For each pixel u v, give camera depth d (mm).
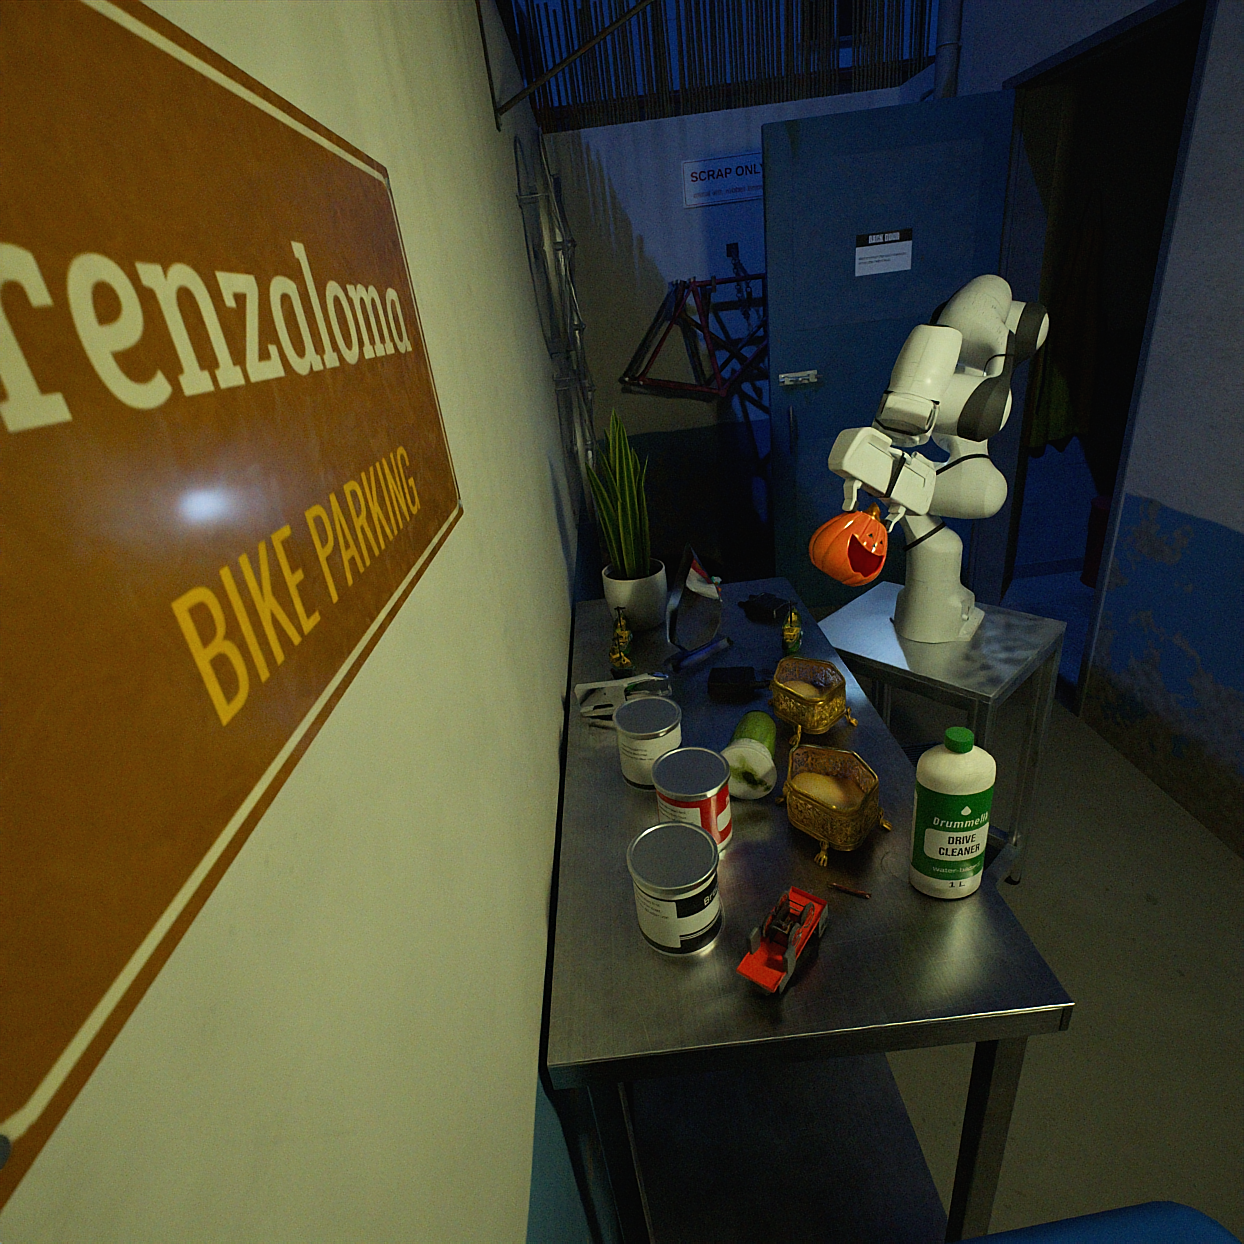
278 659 303
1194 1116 1336
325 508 370
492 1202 519
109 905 195
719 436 3887
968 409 1075
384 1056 367
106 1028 189
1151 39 2008
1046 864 1914
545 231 1719
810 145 2465
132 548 222
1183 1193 1232
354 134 511
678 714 1068
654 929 806
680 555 4061
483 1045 546
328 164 439
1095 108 2708
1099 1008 1543
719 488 4015
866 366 2789
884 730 1157
